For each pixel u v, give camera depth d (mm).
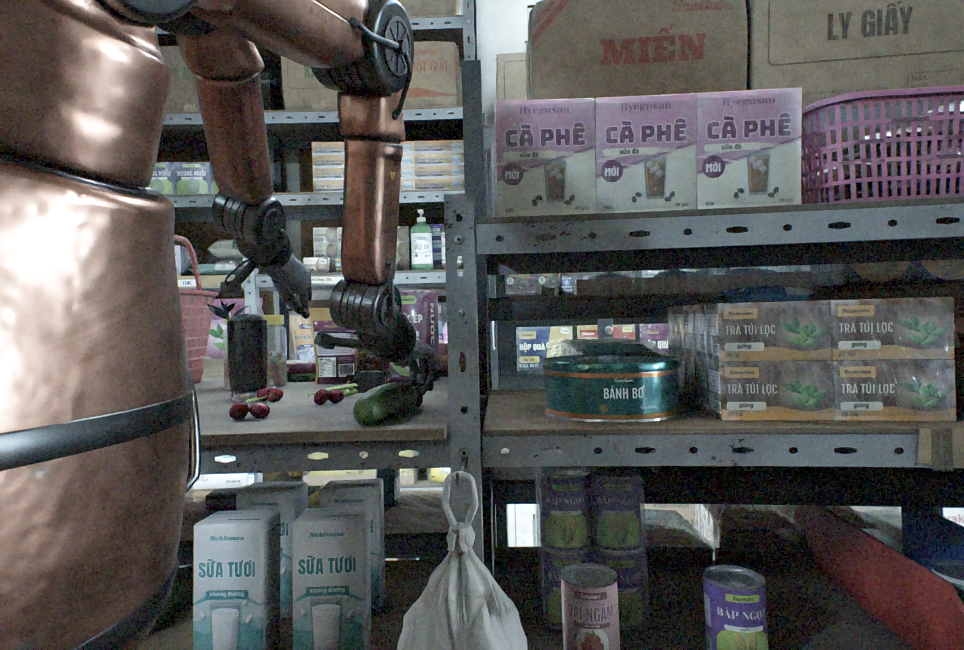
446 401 1085
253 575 904
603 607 885
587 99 862
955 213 819
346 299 814
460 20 2464
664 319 2798
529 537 2526
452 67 2489
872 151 876
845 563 1123
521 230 839
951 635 877
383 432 833
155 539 489
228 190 855
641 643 960
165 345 500
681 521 1466
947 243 1251
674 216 835
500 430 845
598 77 1320
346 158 785
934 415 862
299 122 2490
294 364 1510
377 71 712
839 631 1001
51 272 406
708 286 1358
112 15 440
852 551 1099
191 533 1382
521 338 2608
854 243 1257
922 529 1192
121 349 450
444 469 2519
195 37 706
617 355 1038
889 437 824
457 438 842
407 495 1597
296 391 1307
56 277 408
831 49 1303
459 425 842
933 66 1298
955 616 867
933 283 1320
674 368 907
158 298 487
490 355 1600
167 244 495
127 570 461
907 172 945
